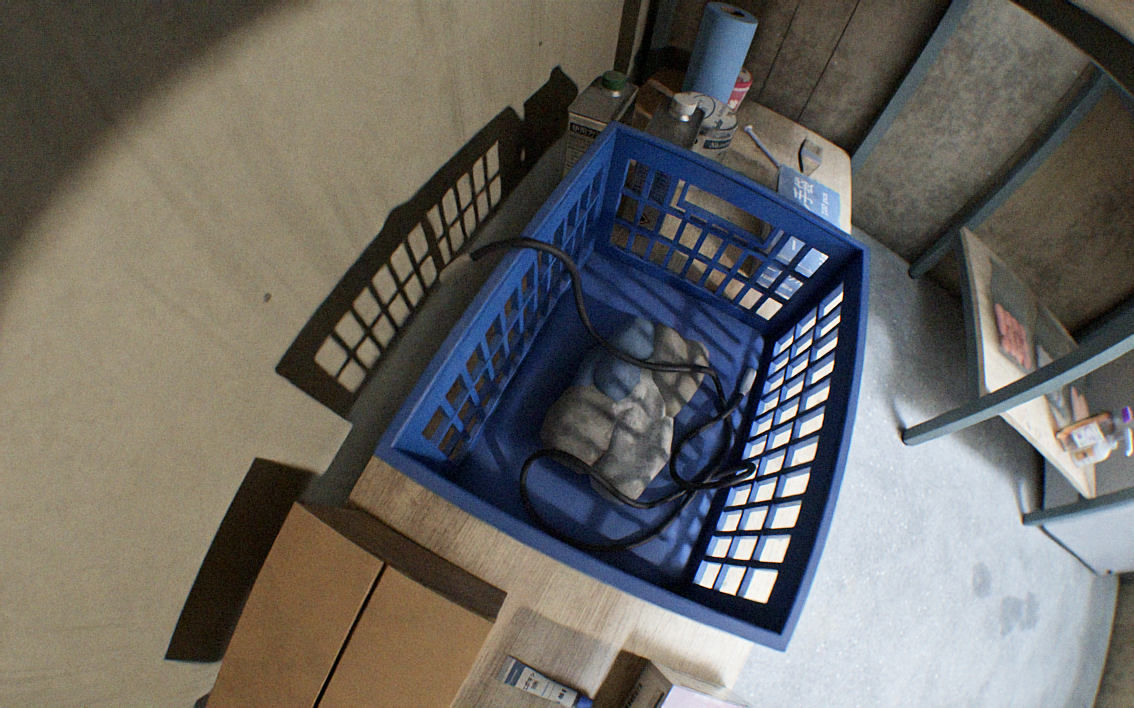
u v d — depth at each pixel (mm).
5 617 72
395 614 264
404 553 342
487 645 381
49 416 120
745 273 579
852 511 640
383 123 298
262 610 251
